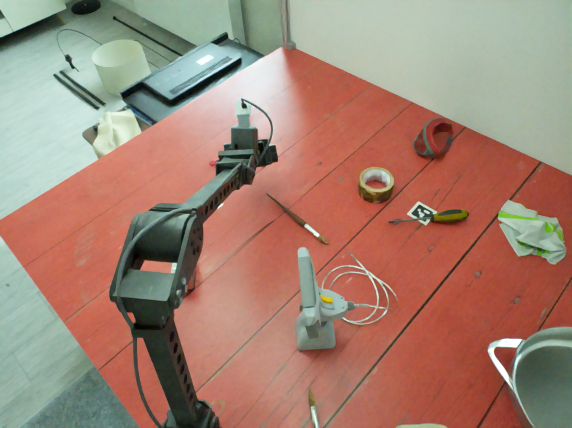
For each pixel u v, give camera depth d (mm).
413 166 1294
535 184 1219
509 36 1120
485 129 1343
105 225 1227
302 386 912
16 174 2465
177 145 1423
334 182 1274
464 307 1001
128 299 491
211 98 1574
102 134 1976
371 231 1154
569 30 1014
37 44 3397
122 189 1312
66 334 1820
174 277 499
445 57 1290
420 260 1087
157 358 567
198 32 2877
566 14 998
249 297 1053
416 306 1010
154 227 530
